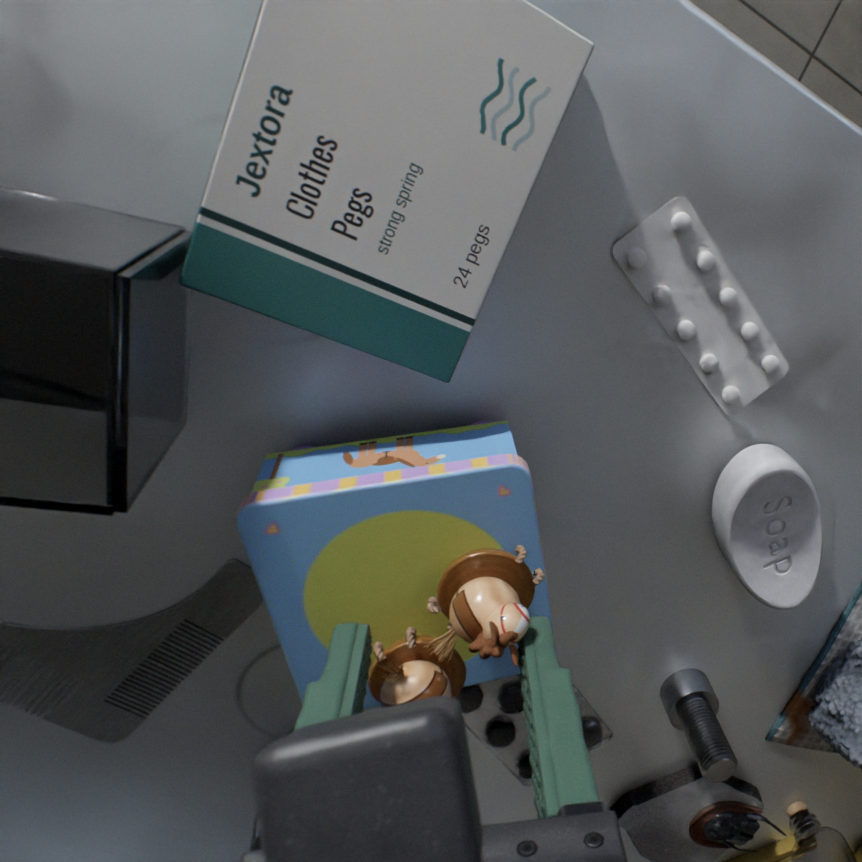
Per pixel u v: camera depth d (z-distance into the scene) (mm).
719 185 317
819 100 315
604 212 308
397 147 244
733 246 332
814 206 335
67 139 242
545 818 179
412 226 256
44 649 315
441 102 242
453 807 94
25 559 297
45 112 237
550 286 314
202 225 236
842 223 343
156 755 356
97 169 248
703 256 325
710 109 302
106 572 310
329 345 297
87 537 301
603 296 324
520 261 306
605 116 291
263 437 305
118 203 254
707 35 289
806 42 1107
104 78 238
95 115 241
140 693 338
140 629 324
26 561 297
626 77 287
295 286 253
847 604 459
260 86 225
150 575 316
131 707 339
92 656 323
